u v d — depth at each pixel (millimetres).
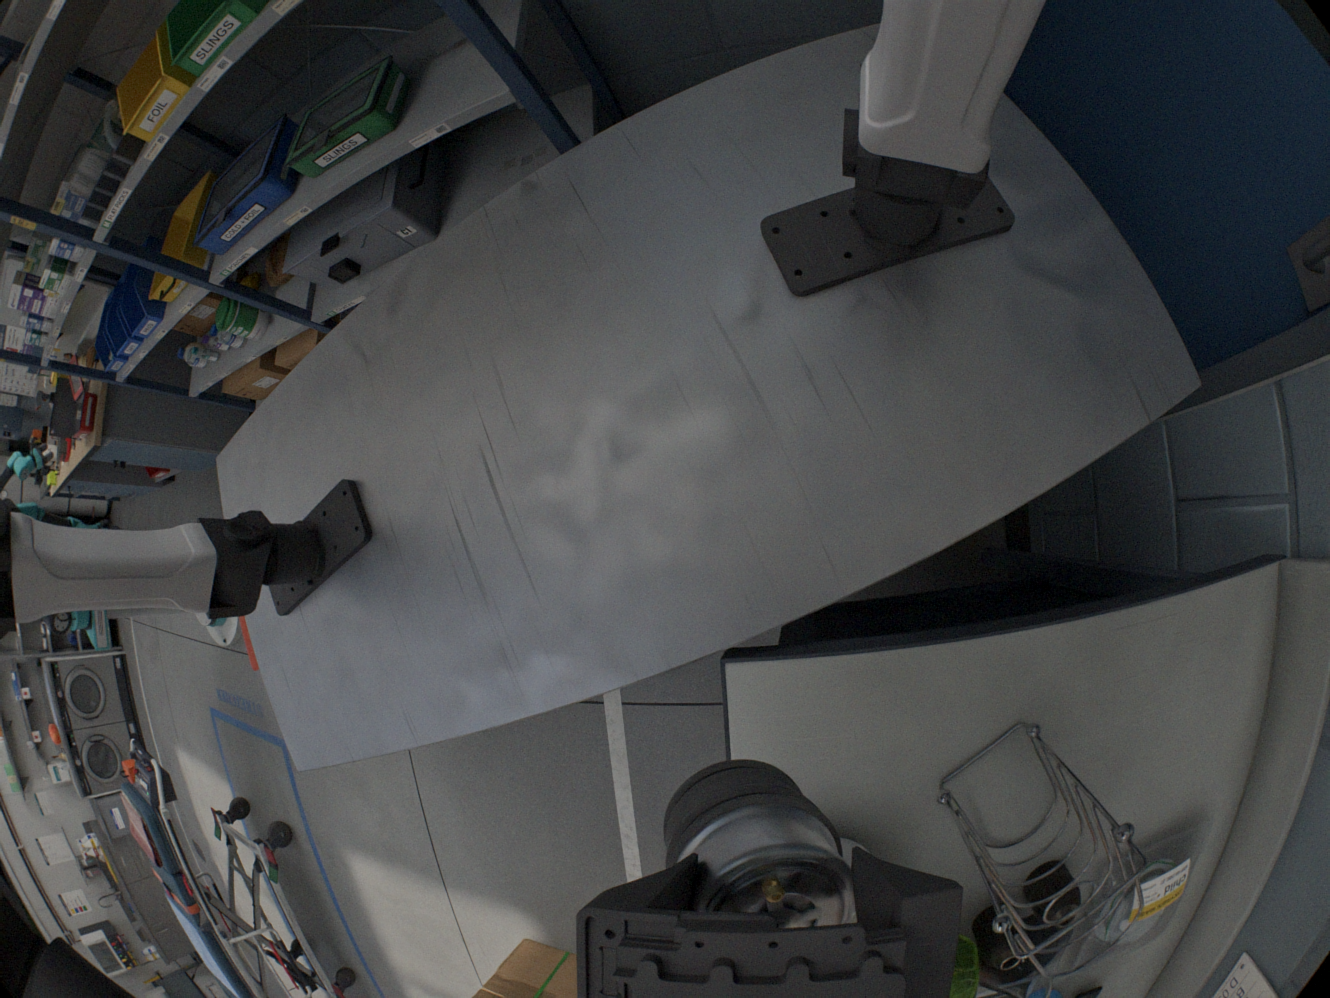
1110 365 270
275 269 1101
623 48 839
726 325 357
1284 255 185
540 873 1346
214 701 1968
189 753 2139
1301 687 139
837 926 96
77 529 204
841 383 332
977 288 305
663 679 1275
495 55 476
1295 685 148
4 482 834
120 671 2483
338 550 444
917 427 316
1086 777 257
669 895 141
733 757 343
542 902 1339
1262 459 238
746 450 348
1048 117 606
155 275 800
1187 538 383
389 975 1569
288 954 1267
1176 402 248
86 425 977
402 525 431
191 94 326
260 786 1829
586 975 109
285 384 505
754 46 840
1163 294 473
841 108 338
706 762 1228
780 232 339
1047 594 676
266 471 507
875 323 327
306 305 1122
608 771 1302
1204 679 226
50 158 368
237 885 2042
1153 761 235
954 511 305
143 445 1273
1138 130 375
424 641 418
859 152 198
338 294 1078
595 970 110
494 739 1410
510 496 399
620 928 115
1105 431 271
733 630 343
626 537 369
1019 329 295
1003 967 204
